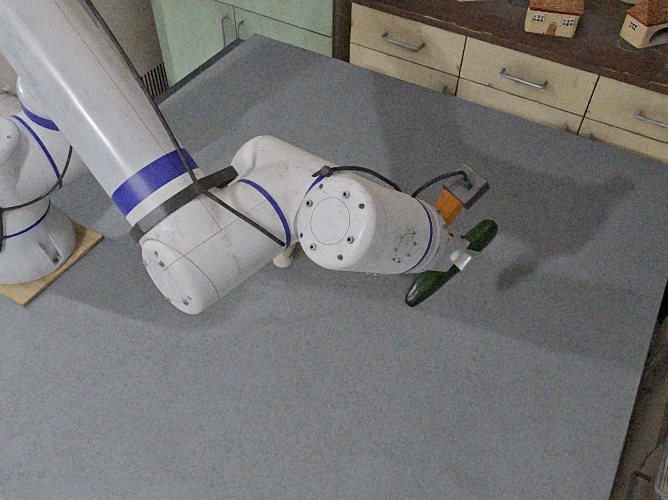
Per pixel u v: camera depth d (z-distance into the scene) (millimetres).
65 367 1105
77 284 1233
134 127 642
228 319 1183
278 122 1611
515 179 1477
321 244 644
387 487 971
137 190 642
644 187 1467
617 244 1338
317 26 2100
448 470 991
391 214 648
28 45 626
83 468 982
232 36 2335
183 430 1028
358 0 1914
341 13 2083
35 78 636
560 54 1698
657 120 1679
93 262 1273
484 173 1489
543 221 1382
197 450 1005
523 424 1048
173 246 637
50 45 625
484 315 1202
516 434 1036
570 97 1766
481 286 1251
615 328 1187
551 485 978
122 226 1345
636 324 1195
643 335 1177
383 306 1212
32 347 1132
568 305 1223
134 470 981
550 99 1802
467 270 1279
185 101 1667
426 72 1962
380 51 2003
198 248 643
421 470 990
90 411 1048
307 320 1185
